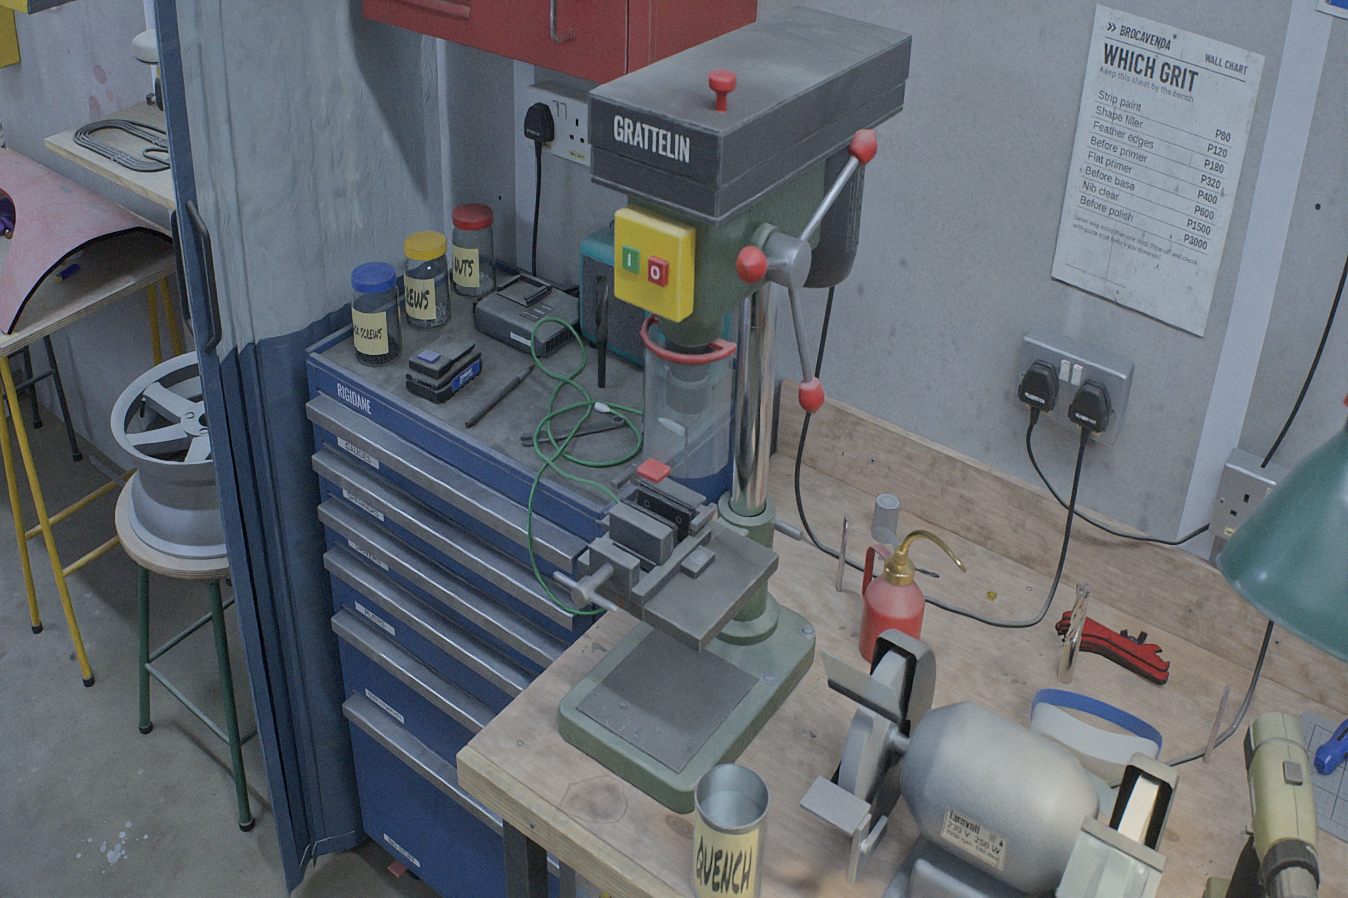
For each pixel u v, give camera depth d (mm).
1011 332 1598
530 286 1965
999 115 1506
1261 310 1381
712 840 1169
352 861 2405
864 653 1515
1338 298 1303
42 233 2459
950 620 1584
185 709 2706
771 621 1492
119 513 2356
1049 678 1501
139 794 2494
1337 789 1346
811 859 1268
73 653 2822
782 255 1168
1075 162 1461
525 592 1661
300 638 2160
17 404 2490
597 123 1108
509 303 1924
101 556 3125
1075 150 1456
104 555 3129
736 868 1179
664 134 1066
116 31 2700
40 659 2795
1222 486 1436
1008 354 1611
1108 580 1607
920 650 1184
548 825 1296
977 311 1618
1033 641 1556
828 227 1343
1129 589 1591
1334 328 1334
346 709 2098
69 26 2834
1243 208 1356
